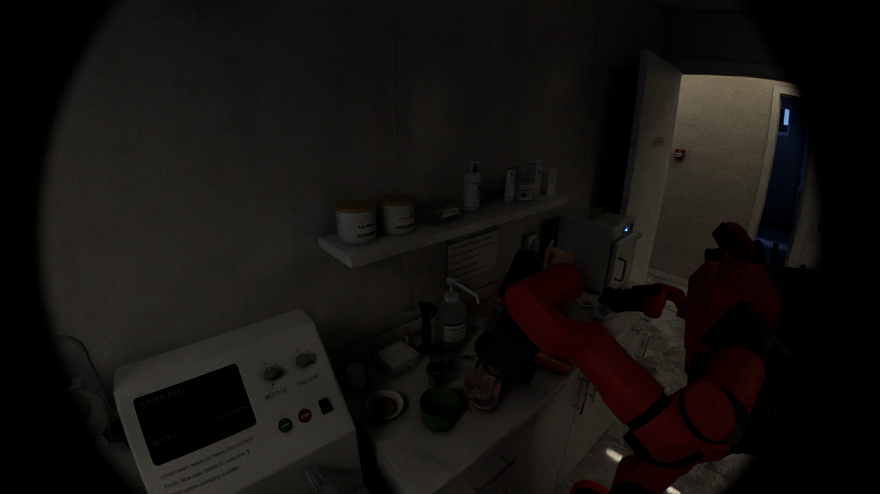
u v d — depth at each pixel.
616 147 2.079
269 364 0.736
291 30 0.781
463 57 1.135
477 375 1.016
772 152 2.669
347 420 0.766
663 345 2.587
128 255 0.679
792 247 1.883
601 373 0.439
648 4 1.965
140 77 0.615
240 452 0.637
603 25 1.660
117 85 0.591
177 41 0.640
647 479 0.892
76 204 0.592
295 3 0.768
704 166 3.174
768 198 5.656
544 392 1.013
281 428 0.690
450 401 0.951
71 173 0.573
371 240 0.914
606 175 2.076
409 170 1.110
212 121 0.727
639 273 2.500
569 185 1.803
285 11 0.759
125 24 0.567
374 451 0.876
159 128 0.663
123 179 0.642
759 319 0.519
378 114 0.989
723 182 3.068
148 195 0.680
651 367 2.356
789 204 5.368
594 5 1.567
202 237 0.773
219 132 0.742
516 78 1.329
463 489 0.857
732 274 0.688
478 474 0.888
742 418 0.374
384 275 1.153
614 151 2.073
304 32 0.801
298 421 0.716
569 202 1.849
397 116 1.029
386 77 0.975
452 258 1.344
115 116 0.604
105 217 0.634
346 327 1.106
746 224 2.974
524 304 0.494
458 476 0.777
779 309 0.569
